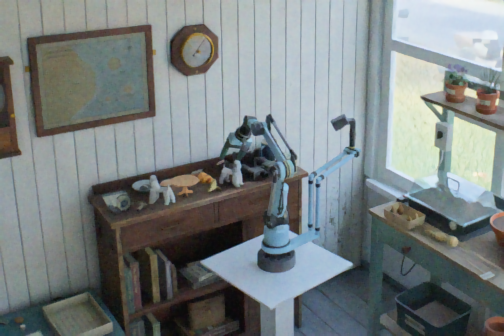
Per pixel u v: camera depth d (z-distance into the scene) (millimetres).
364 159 4001
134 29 2958
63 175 2929
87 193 3014
